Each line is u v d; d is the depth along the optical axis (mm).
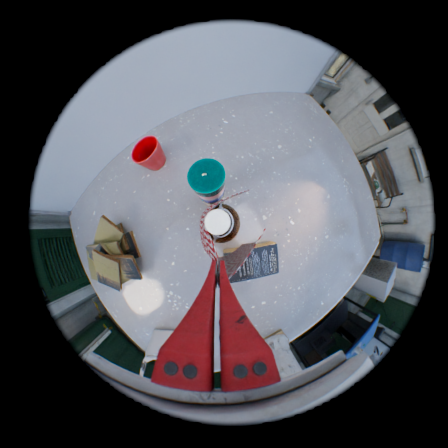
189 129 364
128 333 314
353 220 431
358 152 1320
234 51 148
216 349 358
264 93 400
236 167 377
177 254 356
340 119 1168
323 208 408
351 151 451
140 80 135
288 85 362
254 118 389
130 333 316
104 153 272
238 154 379
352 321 1093
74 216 296
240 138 381
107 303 311
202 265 363
